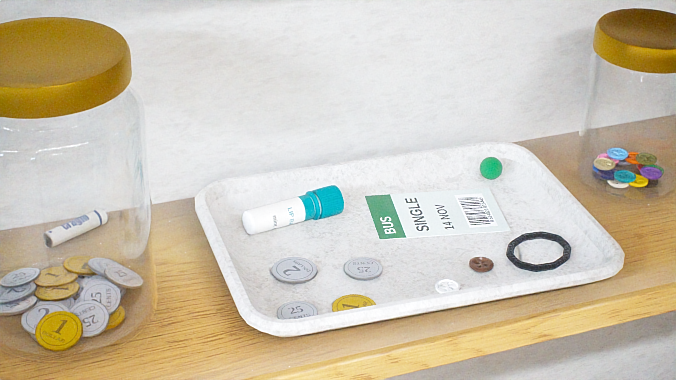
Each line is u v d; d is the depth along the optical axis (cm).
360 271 74.2
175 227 79.1
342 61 81.7
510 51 86.3
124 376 66.1
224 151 81.8
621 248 75.0
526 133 90.5
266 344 68.8
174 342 68.8
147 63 76.6
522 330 71.4
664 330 107.0
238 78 79.5
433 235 78.1
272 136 82.6
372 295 72.6
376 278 74.1
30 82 59.7
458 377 100.4
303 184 82.0
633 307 74.0
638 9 82.9
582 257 76.4
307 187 82.0
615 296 73.6
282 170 81.7
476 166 85.4
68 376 66.0
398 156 83.8
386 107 84.8
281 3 78.0
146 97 77.7
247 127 81.5
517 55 86.7
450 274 74.7
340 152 85.2
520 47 86.5
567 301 73.0
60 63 61.9
